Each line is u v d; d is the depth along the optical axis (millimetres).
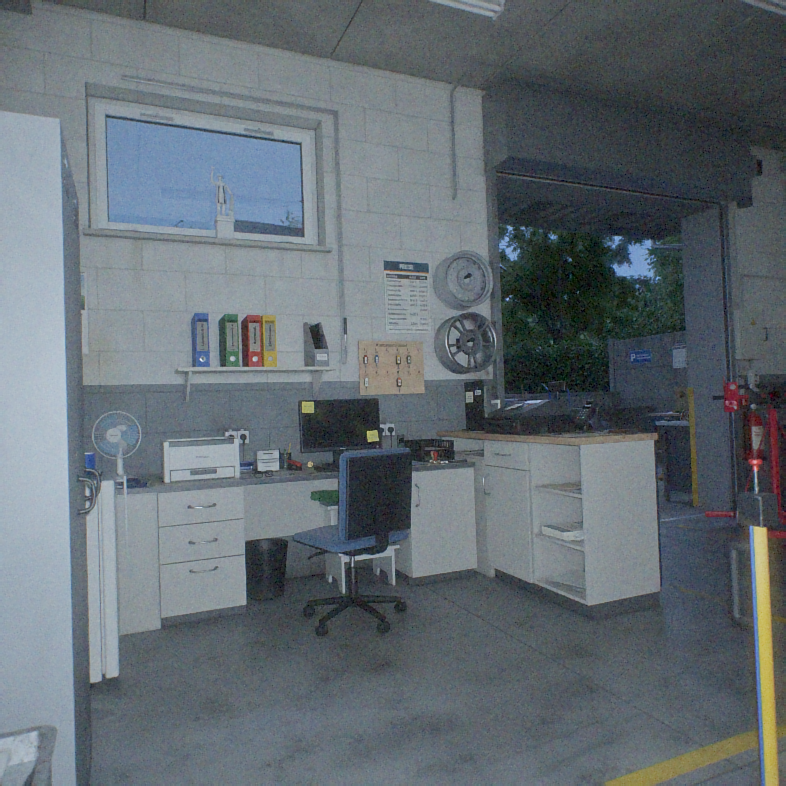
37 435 1364
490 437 3779
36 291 1372
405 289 4421
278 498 3928
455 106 4643
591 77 4613
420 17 3830
